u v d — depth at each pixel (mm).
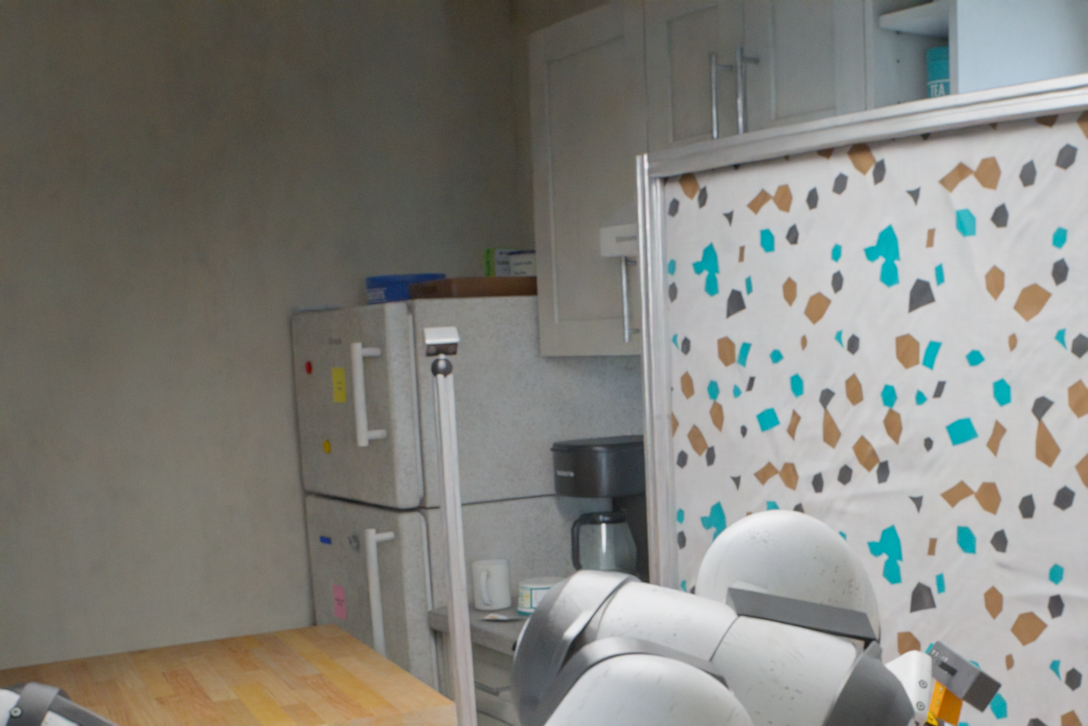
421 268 3524
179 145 3096
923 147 1510
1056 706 1517
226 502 3351
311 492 3476
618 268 2730
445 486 1770
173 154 3093
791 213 1701
